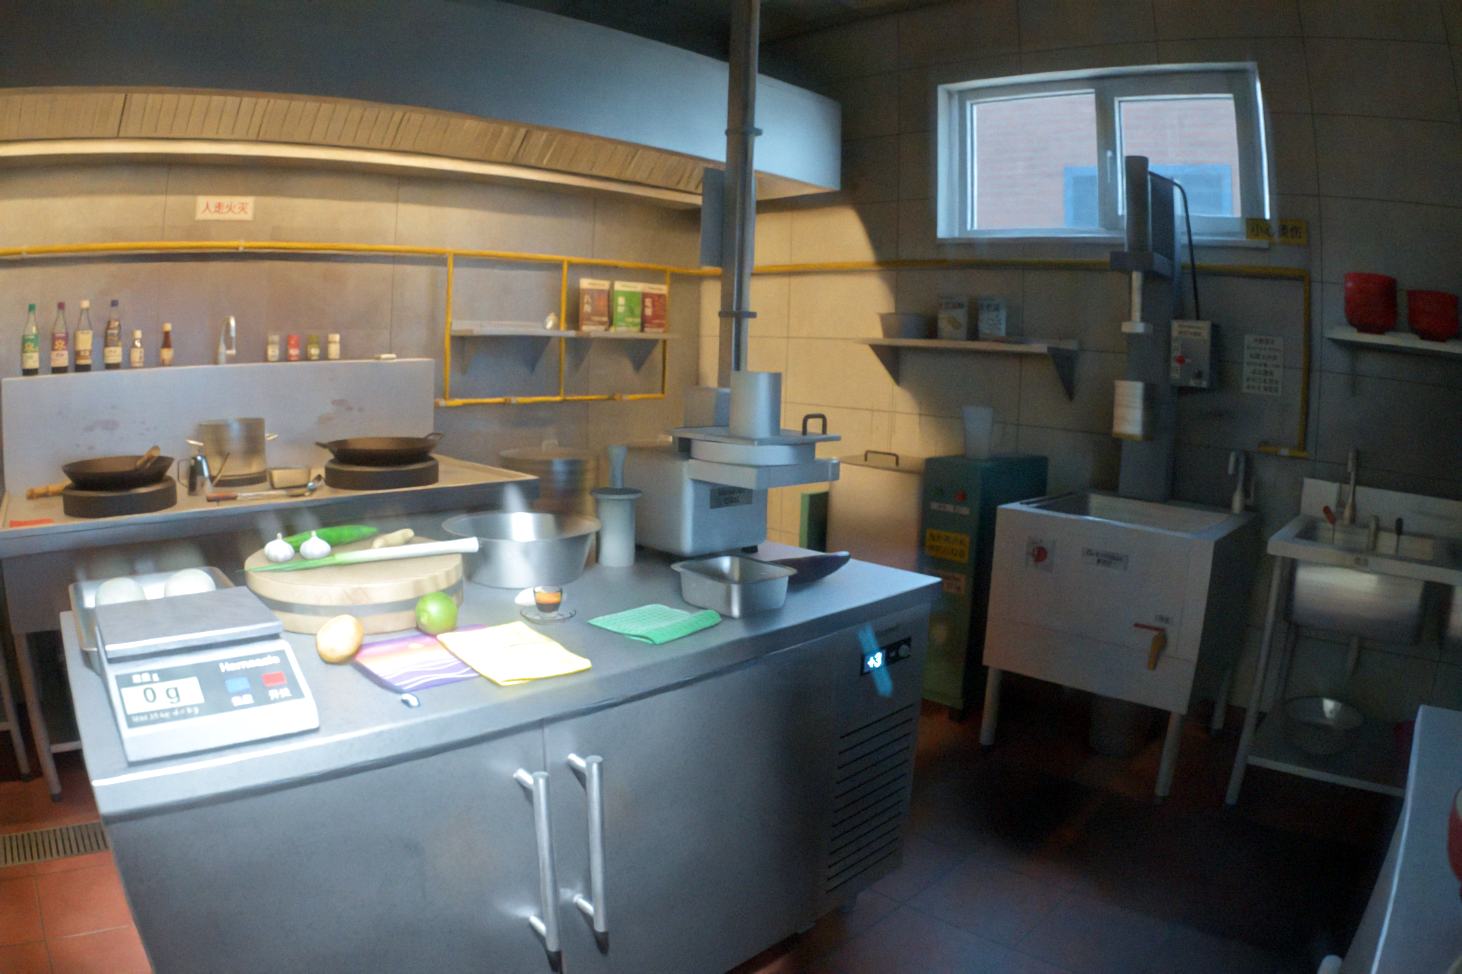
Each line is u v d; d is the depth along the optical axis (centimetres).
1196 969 151.8
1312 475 254.1
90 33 153.0
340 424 315.7
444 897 102.7
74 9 147.1
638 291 406.3
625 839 124.5
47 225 225.1
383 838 95.9
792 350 413.0
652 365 436.9
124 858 71.3
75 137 225.5
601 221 403.0
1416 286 218.7
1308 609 208.7
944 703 301.8
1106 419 309.2
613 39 273.6
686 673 126.5
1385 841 187.0
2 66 136.2
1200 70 269.7
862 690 162.8
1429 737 84.7
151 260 259.1
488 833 107.1
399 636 124.9
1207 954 156.4
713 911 140.8
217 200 273.4
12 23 134.3
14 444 220.6
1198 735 278.5
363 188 317.2
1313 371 250.5
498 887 108.8
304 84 202.9
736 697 137.7
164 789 73.7
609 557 175.0
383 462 269.9
